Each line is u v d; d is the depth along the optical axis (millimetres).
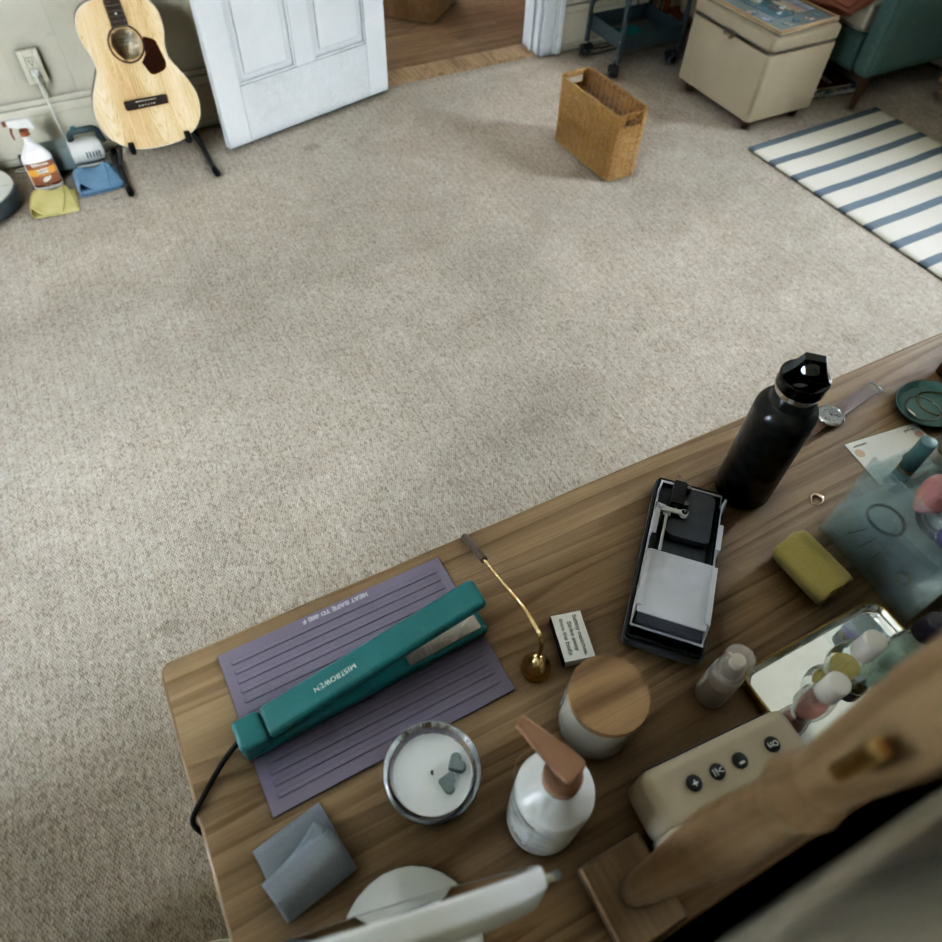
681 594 811
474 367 2244
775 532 920
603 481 963
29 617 1699
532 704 777
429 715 763
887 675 257
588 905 664
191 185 2822
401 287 2472
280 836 691
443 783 641
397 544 1846
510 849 691
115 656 1646
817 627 840
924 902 365
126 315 2352
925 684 230
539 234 2679
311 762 733
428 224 2701
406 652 736
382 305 2413
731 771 668
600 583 869
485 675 792
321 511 1902
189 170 2887
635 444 2068
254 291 2441
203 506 1903
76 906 1348
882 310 2458
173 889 1368
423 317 2381
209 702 770
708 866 432
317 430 2072
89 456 1995
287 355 2256
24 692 1591
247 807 708
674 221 2750
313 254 2573
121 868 1388
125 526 1859
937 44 3212
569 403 2160
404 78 3396
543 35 3518
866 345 2348
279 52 2856
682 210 2797
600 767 739
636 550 899
